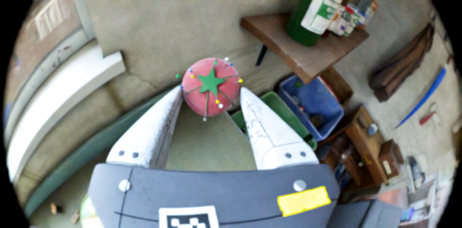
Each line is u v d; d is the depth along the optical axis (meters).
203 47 0.304
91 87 0.155
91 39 0.177
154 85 0.297
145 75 0.259
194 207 0.051
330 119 0.905
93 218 0.159
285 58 0.261
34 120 0.086
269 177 0.066
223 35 0.309
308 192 0.059
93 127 0.237
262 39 0.280
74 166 0.217
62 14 0.391
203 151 0.335
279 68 0.678
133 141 0.085
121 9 0.129
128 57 0.201
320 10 0.197
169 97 0.141
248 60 0.461
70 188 0.204
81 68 0.149
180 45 0.260
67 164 0.192
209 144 0.344
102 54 0.167
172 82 0.329
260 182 0.064
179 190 0.056
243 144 0.357
